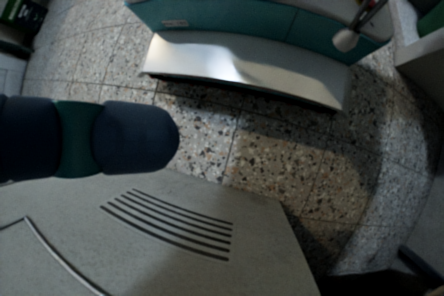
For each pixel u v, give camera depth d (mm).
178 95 407
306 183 390
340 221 389
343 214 385
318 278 418
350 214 382
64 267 64
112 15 400
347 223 389
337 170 377
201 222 218
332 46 194
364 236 382
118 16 398
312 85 241
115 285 78
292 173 392
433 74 193
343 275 406
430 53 150
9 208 64
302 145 382
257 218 268
